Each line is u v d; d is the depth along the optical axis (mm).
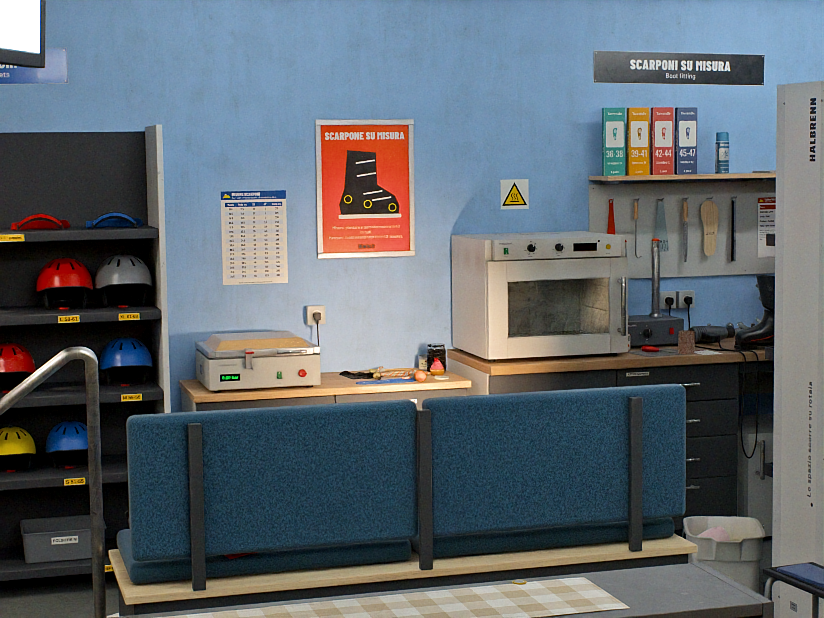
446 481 3742
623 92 7393
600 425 3840
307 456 3640
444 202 7198
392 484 3704
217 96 6861
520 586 2492
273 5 6892
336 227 7060
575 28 7296
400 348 7205
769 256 7672
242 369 6535
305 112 6977
